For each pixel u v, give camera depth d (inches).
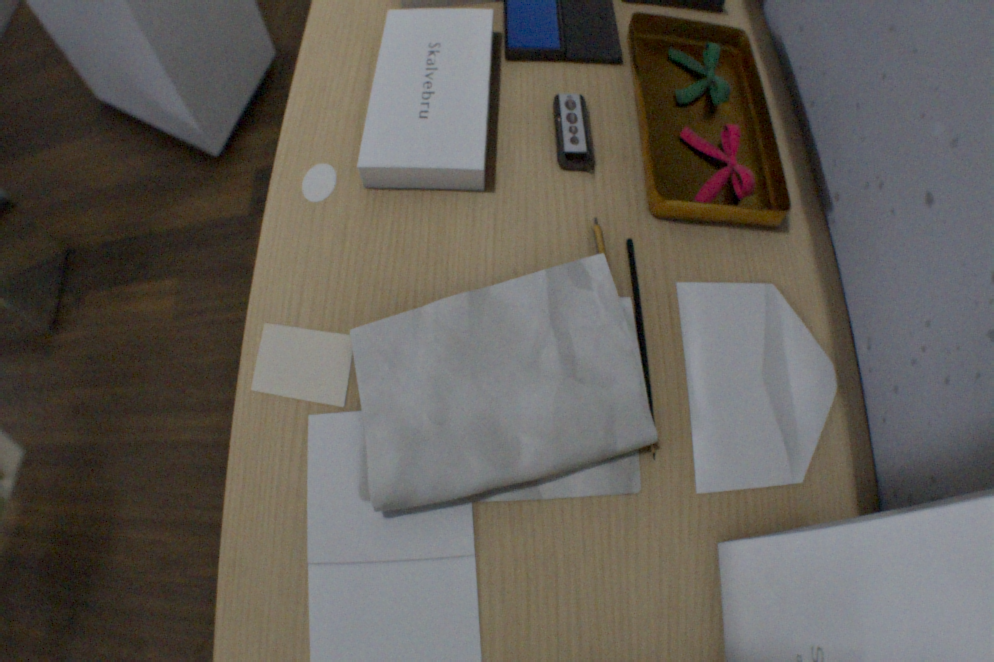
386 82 19.50
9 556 47.73
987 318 10.45
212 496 50.76
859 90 15.82
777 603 11.09
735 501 15.29
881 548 7.44
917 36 12.45
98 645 45.04
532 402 16.05
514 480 15.03
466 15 20.63
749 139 19.76
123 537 49.09
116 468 51.64
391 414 15.96
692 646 13.94
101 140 68.13
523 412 15.95
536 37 20.96
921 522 6.47
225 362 55.65
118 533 49.21
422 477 14.78
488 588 14.77
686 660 13.82
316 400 16.70
